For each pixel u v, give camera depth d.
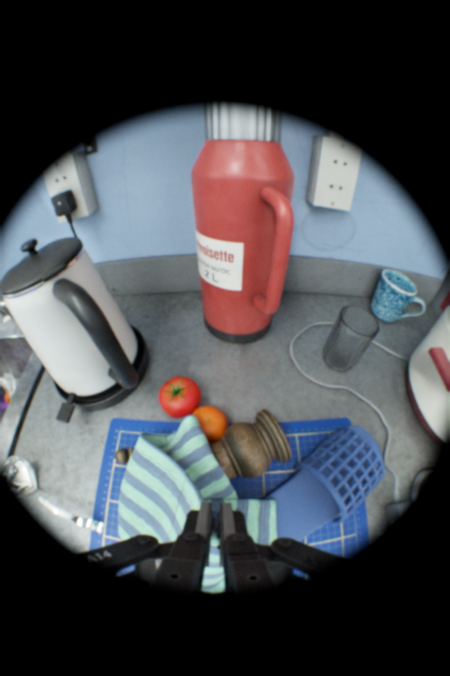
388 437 0.269
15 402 0.324
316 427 0.293
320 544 0.193
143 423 0.306
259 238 0.243
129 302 0.484
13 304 0.182
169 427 0.302
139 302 0.482
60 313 0.210
